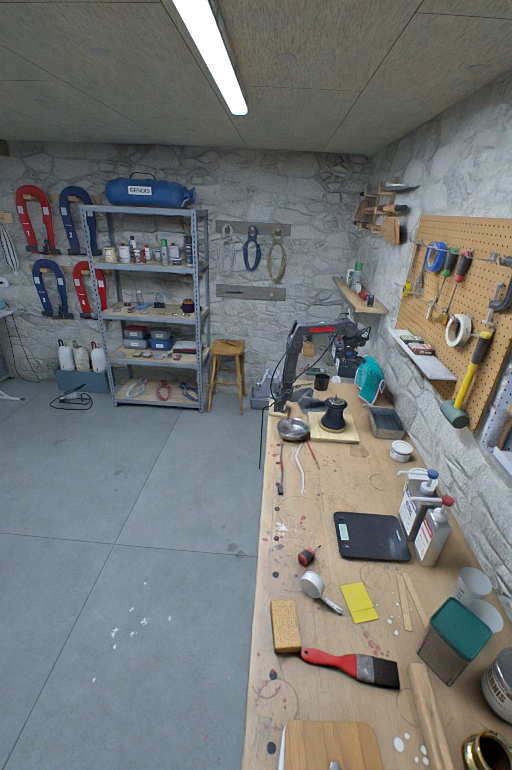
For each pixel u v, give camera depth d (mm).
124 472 2553
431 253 1386
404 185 1726
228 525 2174
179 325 3407
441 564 1008
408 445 1444
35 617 1625
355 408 1802
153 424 3127
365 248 2694
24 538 2007
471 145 1221
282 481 1285
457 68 1036
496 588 938
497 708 687
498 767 607
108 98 1544
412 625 851
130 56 1084
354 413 1757
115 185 2554
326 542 1061
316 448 1482
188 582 1828
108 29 913
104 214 2972
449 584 953
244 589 1809
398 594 922
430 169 1564
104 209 2544
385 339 2061
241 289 3187
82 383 3537
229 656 1529
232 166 2753
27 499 2271
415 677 720
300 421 1598
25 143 2751
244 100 1388
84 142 2729
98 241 3080
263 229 2938
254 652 784
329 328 1526
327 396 1905
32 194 2864
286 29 875
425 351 1358
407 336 1495
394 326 1919
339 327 1527
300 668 759
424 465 1413
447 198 1384
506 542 915
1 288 3332
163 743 1258
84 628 1597
